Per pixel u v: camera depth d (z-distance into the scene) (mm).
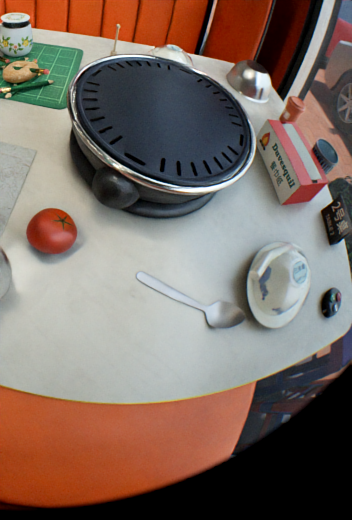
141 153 299
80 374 139
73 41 819
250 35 689
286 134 332
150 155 294
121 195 278
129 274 247
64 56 729
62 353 166
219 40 965
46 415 166
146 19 1188
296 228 213
